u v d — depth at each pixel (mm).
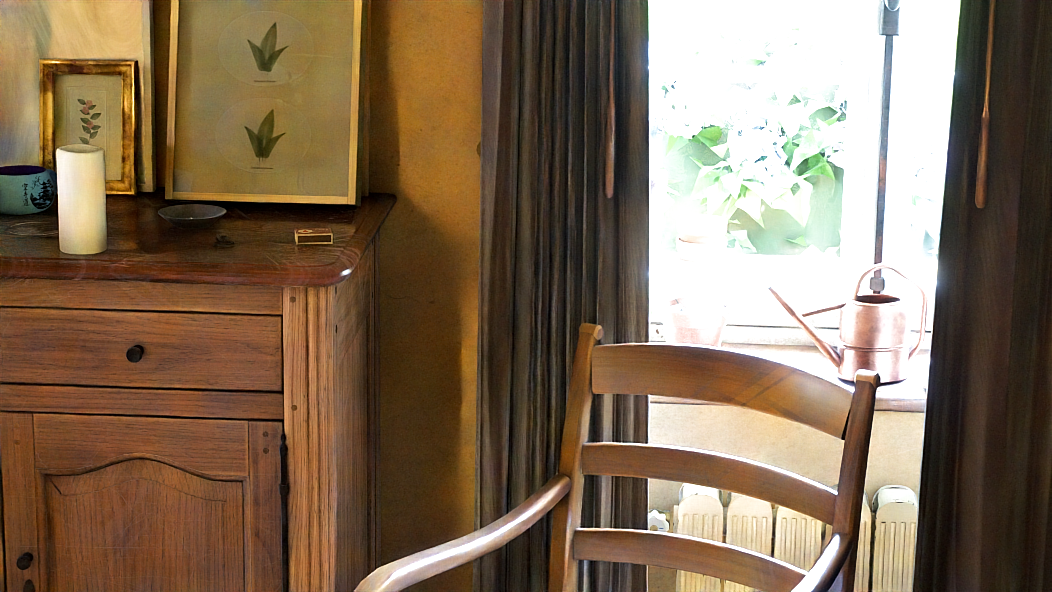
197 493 3531
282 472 3495
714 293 3969
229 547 3549
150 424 3503
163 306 3457
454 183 3929
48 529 3567
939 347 3762
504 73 3678
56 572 3581
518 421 3858
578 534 3761
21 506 3550
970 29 3646
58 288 3462
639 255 3774
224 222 3683
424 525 4079
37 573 3574
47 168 3853
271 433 3492
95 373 3490
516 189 3791
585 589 3915
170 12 3894
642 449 3712
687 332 4012
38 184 3698
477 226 3944
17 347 3489
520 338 3823
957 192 3715
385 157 3927
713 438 4003
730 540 3932
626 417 3870
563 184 3760
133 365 3483
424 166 3925
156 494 3533
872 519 3934
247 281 3409
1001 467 3793
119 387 3497
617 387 3723
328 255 3481
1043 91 3657
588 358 3734
